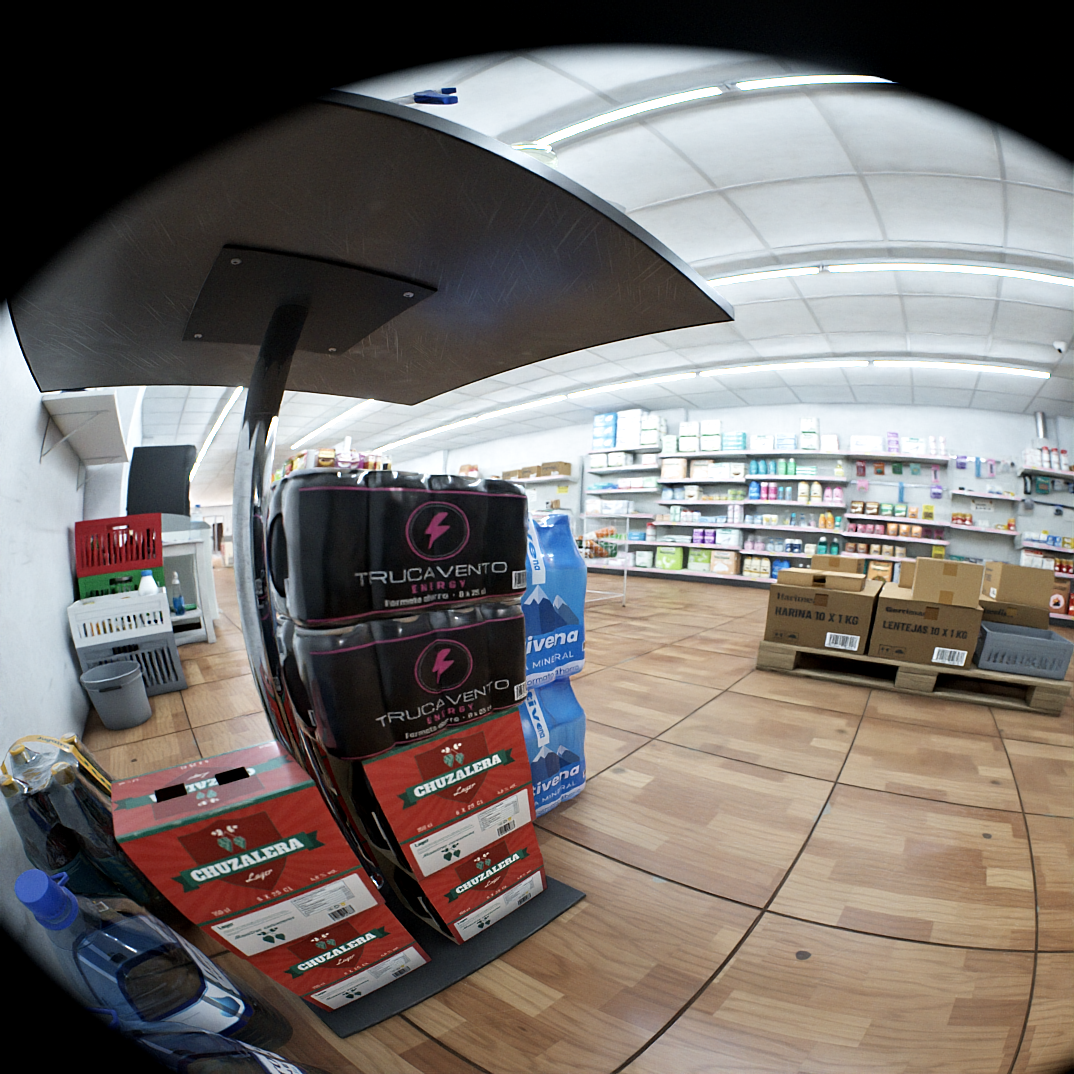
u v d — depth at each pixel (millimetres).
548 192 144
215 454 5025
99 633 804
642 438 4779
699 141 509
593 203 164
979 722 1087
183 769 224
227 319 221
